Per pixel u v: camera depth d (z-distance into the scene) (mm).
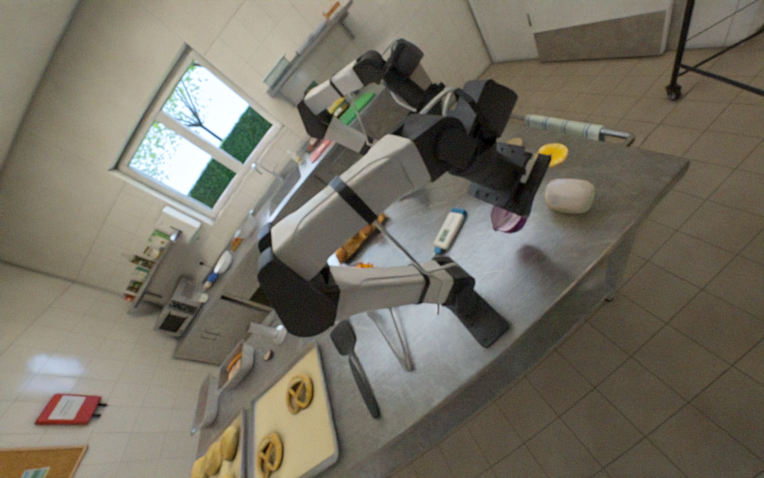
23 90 1197
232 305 2106
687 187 912
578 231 412
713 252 773
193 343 2145
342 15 1659
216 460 758
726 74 973
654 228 937
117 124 1549
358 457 471
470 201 625
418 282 349
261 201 2314
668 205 935
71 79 1321
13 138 1323
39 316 1591
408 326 565
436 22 2058
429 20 2027
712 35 1031
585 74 1574
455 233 598
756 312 640
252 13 1543
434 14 2013
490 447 963
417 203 765
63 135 1440
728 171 834
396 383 508
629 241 552
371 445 468
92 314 1879
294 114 2046
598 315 944
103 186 1700
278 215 1837
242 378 969
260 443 649
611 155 428
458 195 664
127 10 1274
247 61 1692
